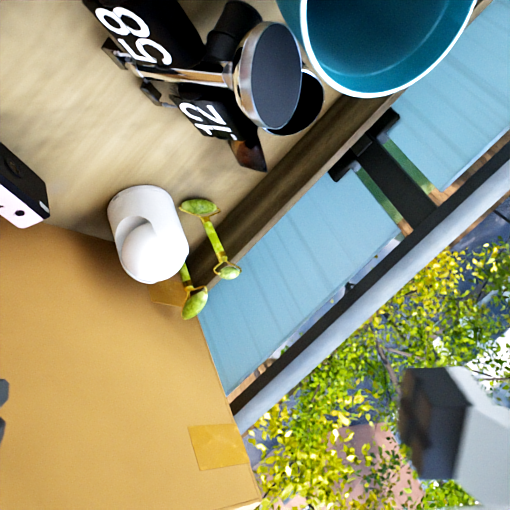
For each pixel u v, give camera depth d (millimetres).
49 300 477
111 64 472
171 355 547
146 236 529
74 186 540
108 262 584
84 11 431
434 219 553
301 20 357
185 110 501
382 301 592
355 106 624
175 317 602
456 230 562
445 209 549
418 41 475
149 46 408
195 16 481
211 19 491
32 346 429
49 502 360
